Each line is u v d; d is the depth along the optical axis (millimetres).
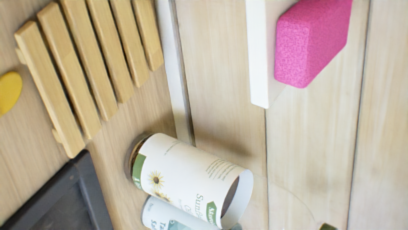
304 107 704
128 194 820
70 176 683
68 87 629
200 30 725
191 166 737
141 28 700
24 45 557
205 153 757
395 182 695
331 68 645
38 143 641
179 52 776
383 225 752
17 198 641
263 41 507
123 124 759
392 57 593
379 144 673
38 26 588
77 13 601
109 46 658
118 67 683
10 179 623
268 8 490
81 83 639
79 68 629
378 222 754
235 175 719
